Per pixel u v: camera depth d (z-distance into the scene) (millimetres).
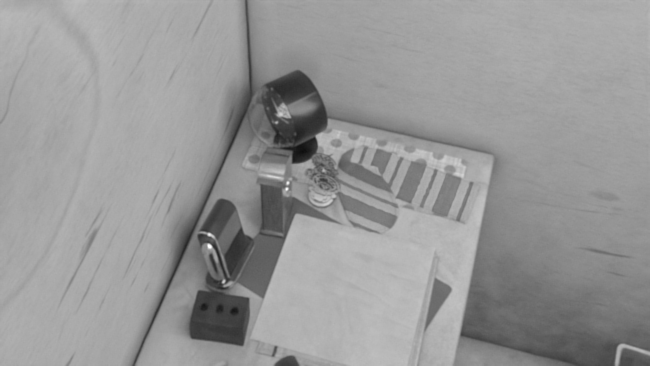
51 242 1012
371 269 1465
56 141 974
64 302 1079
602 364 1987
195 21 1326
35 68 897
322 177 1497
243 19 1563
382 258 1478
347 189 1567
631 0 1333
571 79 1465
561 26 1399
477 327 2023
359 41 1536
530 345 2013
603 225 1681
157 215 1338
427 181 1580
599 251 1734
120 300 1260
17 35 852
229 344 1381
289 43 1584
